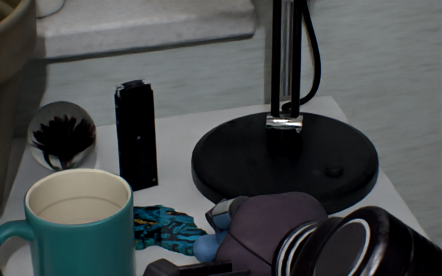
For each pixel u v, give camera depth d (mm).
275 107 1146
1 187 1063
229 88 1290
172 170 1178
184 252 1058
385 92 1335
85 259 944
